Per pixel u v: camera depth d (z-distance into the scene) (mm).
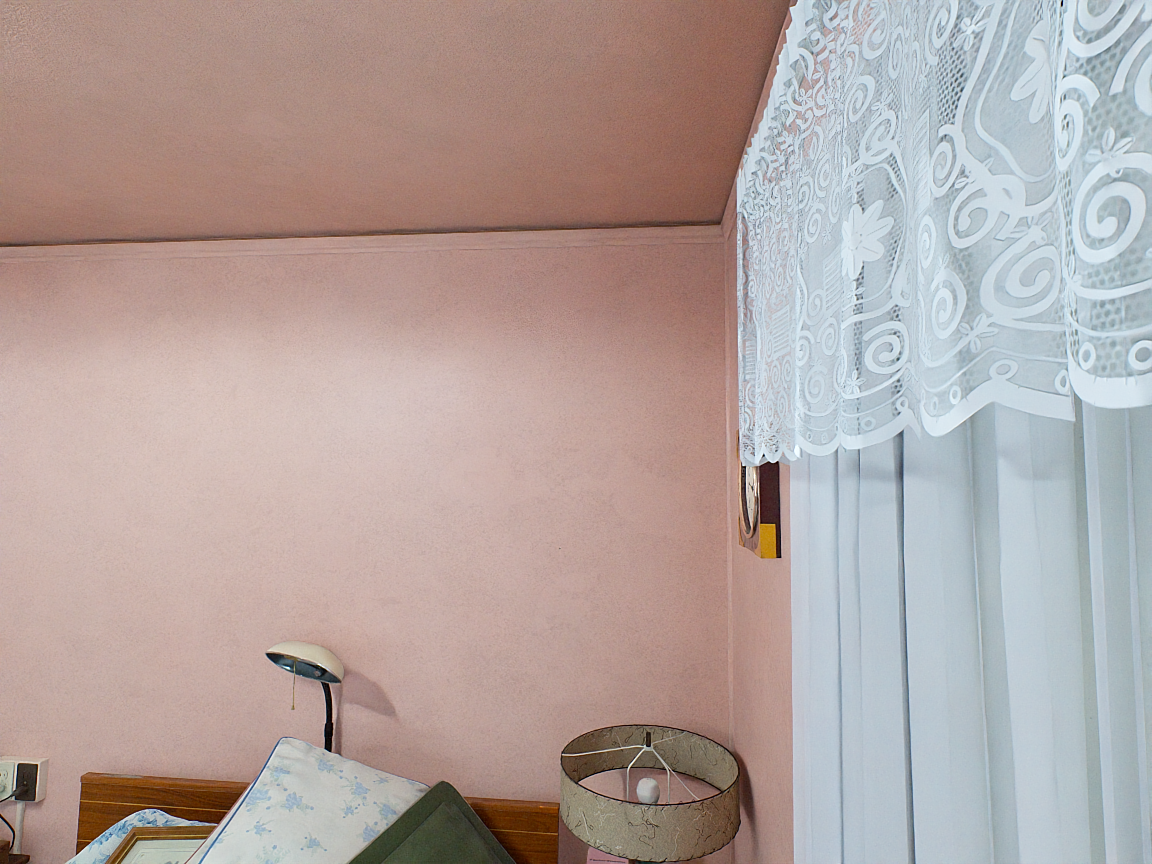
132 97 1338
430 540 1956
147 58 1213
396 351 2022
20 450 2130
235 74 1258
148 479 2072
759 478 1214
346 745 1927
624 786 1832
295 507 2011
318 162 1604
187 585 2025
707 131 1443
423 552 1955
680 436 1904
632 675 1857
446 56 1197
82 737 2017
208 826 1697
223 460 2050
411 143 1509
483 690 1898
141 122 1432
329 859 1380
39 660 2055
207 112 1390
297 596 1984
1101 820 384
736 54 1182
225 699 1979
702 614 1852
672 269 1952
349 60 1212
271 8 1080
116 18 1107
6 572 2095
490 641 1909
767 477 1211
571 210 1872
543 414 1954
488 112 1378
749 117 1386
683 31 1124
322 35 1144
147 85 1296
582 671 1873
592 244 1979
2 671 2065
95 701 2023
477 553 1937
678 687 1841
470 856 1505
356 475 1999
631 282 1962
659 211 1872
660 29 1119
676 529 1881
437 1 1060
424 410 1995
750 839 1522
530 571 1915
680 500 1887
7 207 1895
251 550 2013
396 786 1640
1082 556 401
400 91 1307
